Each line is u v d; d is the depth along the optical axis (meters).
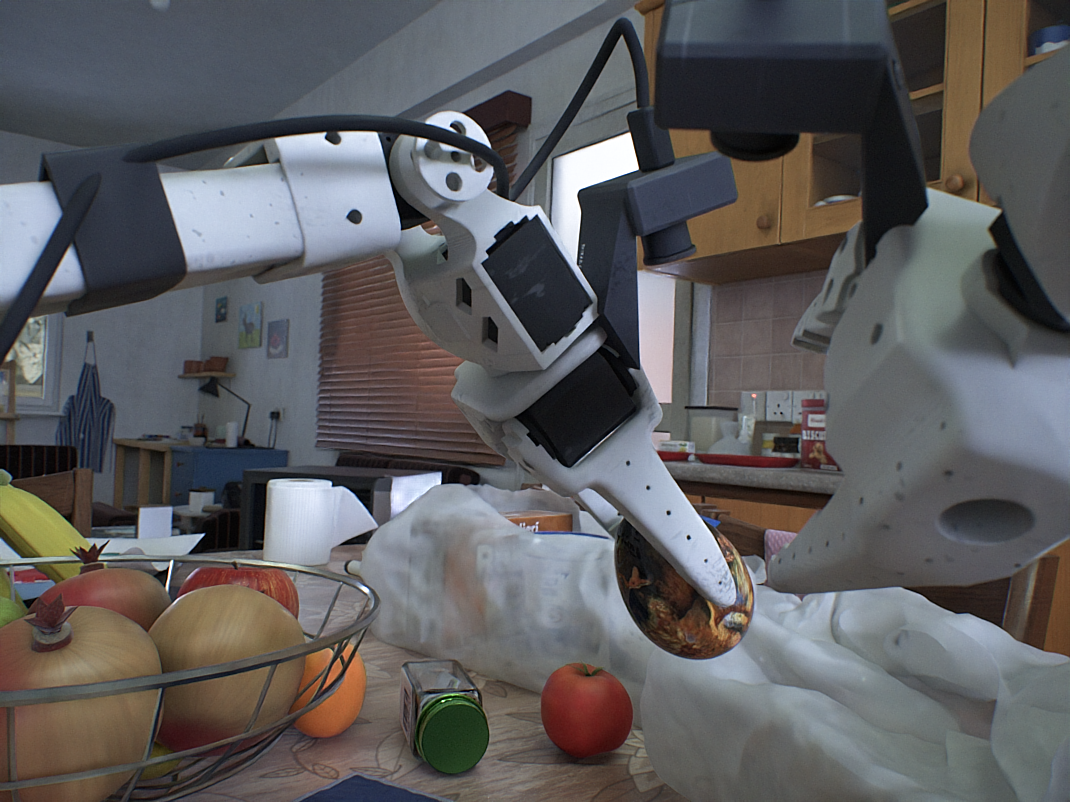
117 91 5.192
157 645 0.435
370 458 4.091
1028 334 0.147
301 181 0.219
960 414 0.139
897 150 0.151
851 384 0.161
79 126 5.861
